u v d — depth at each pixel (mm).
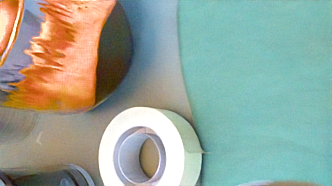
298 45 213
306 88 209
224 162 222
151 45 249
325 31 208
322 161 203
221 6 231
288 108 212
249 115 220
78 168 255
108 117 257
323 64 207
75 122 267
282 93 214
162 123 215
